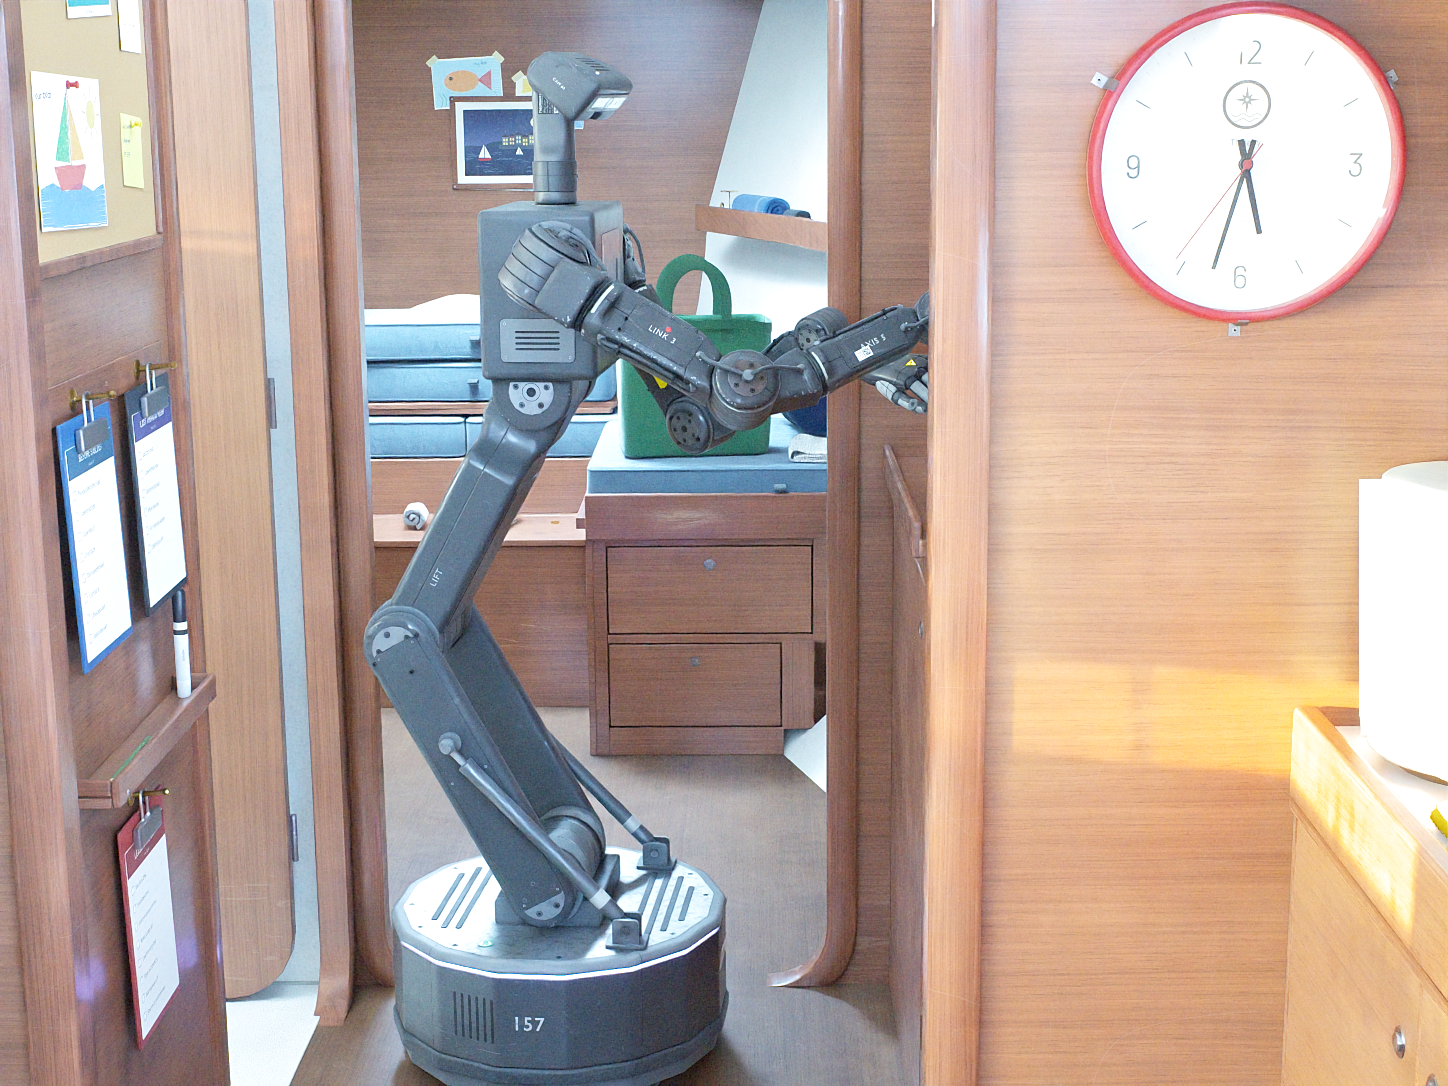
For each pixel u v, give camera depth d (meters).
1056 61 1.871
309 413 3.380
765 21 6.442
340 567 3.481
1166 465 1.943
